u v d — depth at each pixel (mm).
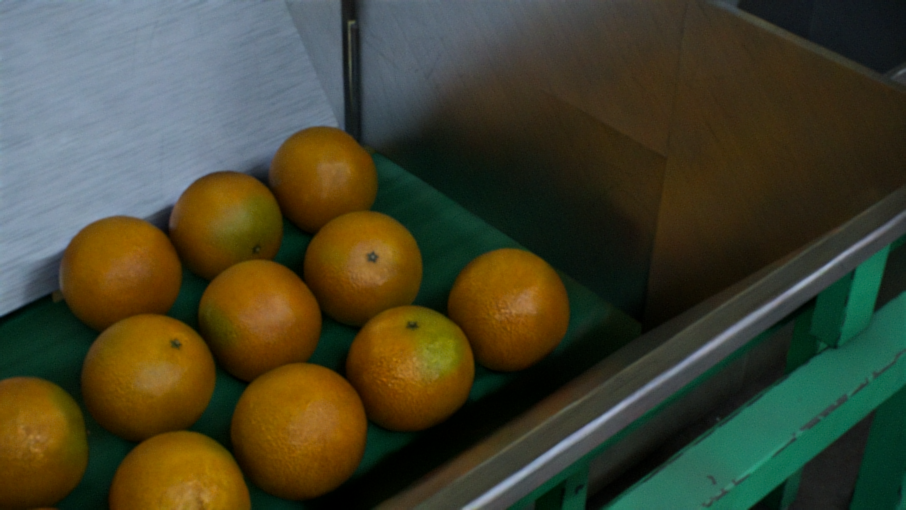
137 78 887
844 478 2020
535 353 775
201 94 910
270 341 754
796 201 680
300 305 764
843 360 953
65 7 867
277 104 939
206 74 913
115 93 878
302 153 864
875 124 627
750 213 706
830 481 2015
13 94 843
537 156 829
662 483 861
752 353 2129
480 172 878
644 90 727
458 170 895
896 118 617
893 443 1093
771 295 484
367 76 929
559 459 426
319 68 952
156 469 650
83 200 859
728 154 701
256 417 691
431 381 725
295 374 702
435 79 874
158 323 730
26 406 681
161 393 712
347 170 864
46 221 845
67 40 865
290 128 942
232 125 919
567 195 823
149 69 892
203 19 917
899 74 881
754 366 2157
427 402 728
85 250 785
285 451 684
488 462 419
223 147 914
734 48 670
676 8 688
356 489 730
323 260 797
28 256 836
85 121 865
